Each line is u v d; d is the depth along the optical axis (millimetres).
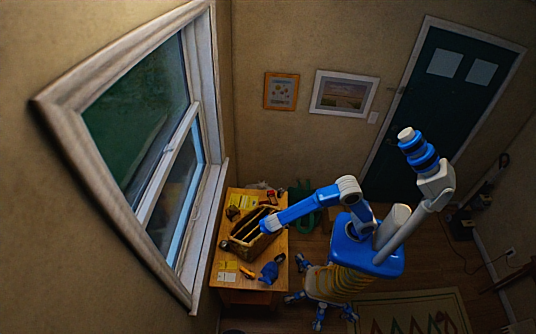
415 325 1823
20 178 232
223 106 1549
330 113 1969
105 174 404
